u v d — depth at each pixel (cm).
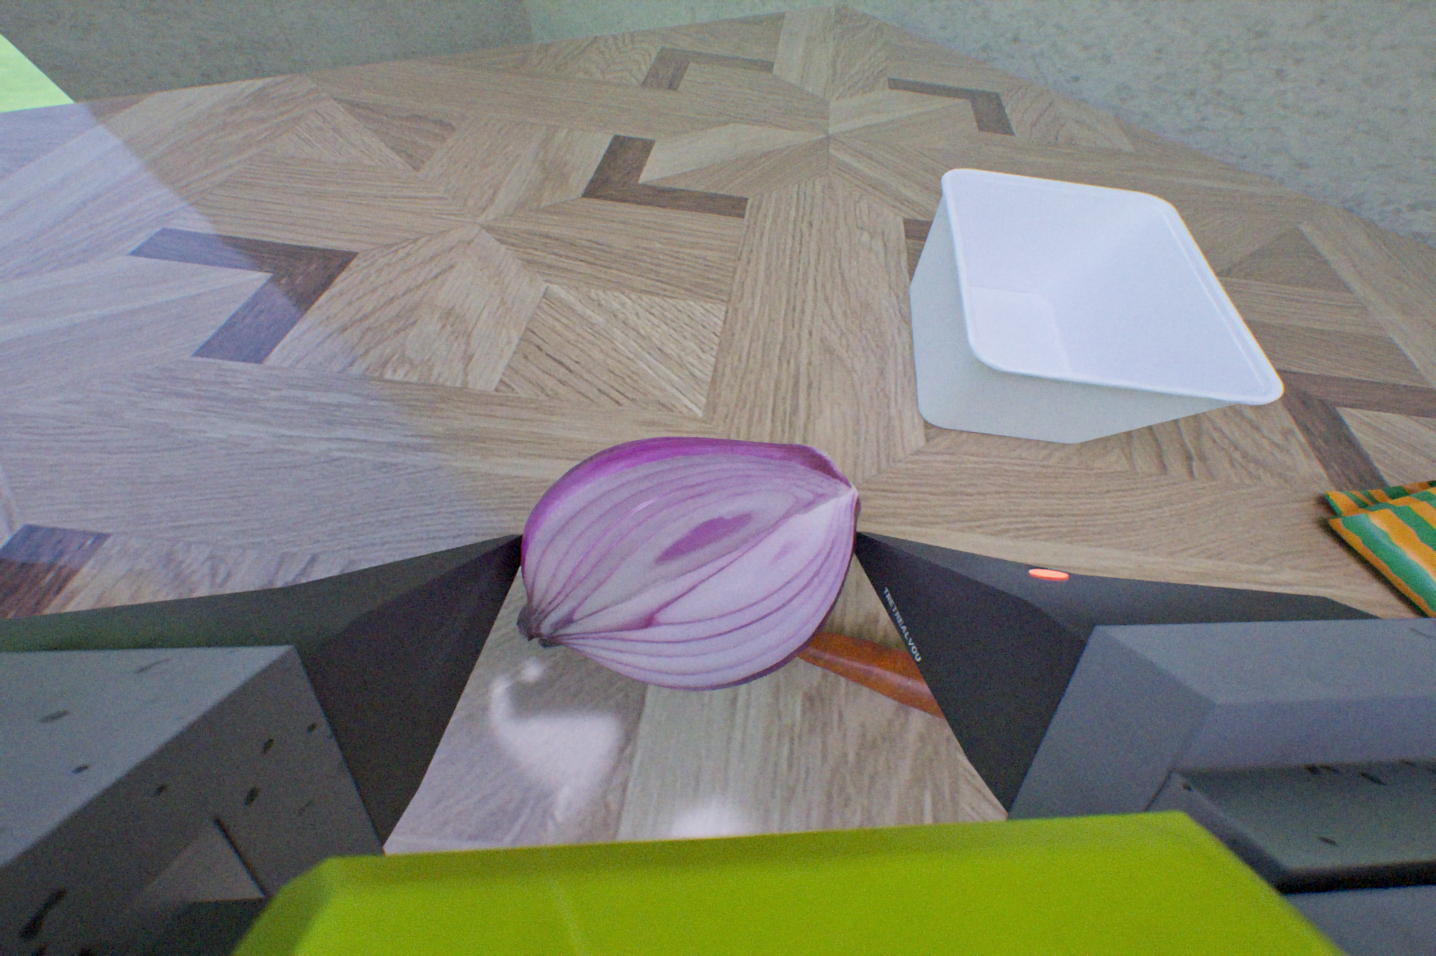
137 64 84.0
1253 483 23.6
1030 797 5.5
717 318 26.6
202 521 18.4
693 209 31.8
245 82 35.6
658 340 25.3
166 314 23.5
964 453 23.1
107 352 22.1
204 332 23.1
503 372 23.4
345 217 28.5
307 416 21.2
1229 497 23.1
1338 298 32.6
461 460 20.7
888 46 49.9
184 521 18.3
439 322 24.7
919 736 16.6
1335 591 20.9
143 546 17.7
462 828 14.3
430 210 29.5
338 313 24.5
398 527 18.9
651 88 40.5
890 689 15.8
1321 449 25.2
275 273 25.6
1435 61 34.9
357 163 31.4
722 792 15.3
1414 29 34.7
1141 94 46.5
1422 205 39.1
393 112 35.1
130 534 17.9
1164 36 43.2
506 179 31.8
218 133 31.9
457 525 19.2
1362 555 21.3
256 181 29.5
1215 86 42.9
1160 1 42.1
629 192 32.2
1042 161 39.4
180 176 29.2
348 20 92.9
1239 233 36.0
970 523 21.1
